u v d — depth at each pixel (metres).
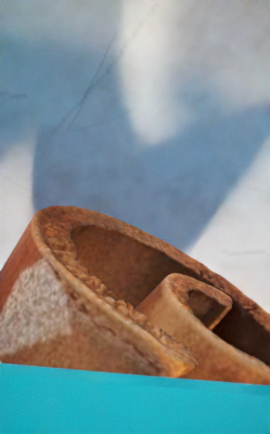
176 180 0.185
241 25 0.176
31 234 0.156
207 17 0.174
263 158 0.188
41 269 0.149
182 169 0.184
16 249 0.160
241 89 0.181
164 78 0.176
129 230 0.182
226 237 0.192
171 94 0.178
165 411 0.111
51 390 0.113
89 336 0.143
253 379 0.153
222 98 0.181
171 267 0.182
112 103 0.175
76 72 0.171
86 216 0.177
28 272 0.152
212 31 0.175
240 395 0.116
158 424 0.108
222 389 0.118
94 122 0.176
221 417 0.111
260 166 0.188
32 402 0.110
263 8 0.176
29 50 0.168
